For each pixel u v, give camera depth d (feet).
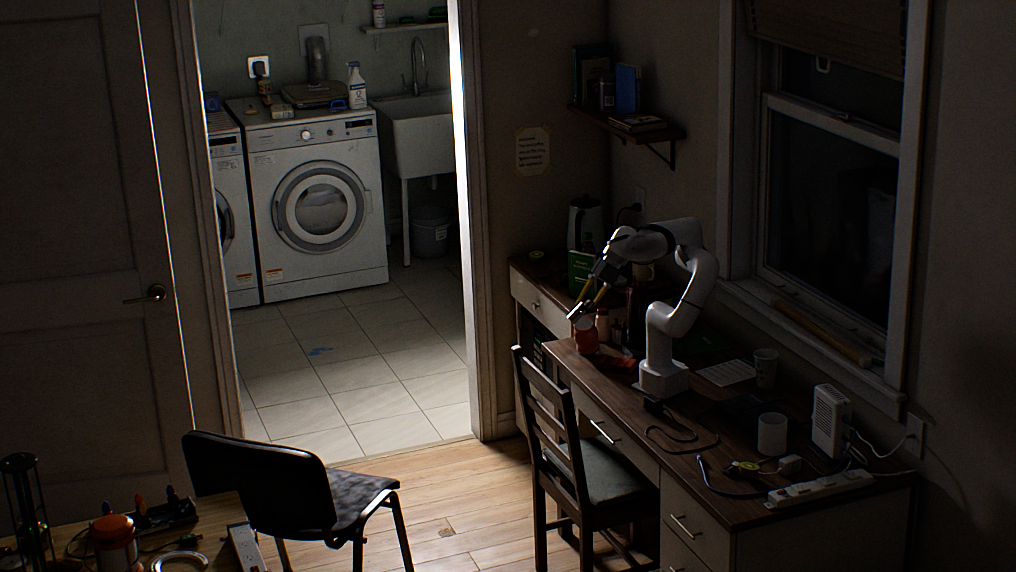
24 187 14.037
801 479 11.481
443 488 16.487
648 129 14.830
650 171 15.819
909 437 11.534
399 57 24.681
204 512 11.440
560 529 15.277
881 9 11.104
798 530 11.176
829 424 11.651
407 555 13.815
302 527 12.457
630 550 14.972
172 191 15.027
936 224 10.804
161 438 15.390
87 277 14.522
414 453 17.386
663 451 12.077
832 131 12.513
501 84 16.049
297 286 22.664
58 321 14.621
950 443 11.094
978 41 9.940
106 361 14.907
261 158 21.688
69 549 10.940
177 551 10.807
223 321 15.736
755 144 13.854
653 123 14.821
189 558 10.750
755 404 12.522
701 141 14.468
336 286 22.924
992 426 10.528
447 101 24.835
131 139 14.088
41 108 13.787
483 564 14.832
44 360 14.752
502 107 16.153
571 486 13.546
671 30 14.699
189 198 15.126
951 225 10.620
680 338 13.730
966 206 10.402
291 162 21.896
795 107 13.058
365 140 22.234
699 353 14.076
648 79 15.455
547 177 16.688
